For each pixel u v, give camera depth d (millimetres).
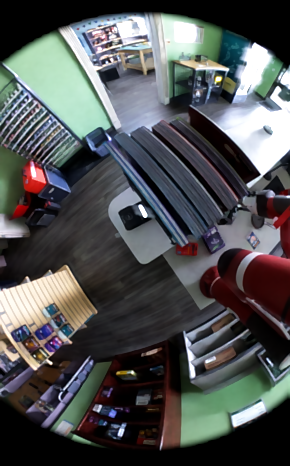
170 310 1544
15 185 1337
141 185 198
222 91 1248
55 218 1860
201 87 1059
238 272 239
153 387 799
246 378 410
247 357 540
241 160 183
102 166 1745
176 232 186
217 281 541
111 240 1690
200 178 216
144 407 457
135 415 426
